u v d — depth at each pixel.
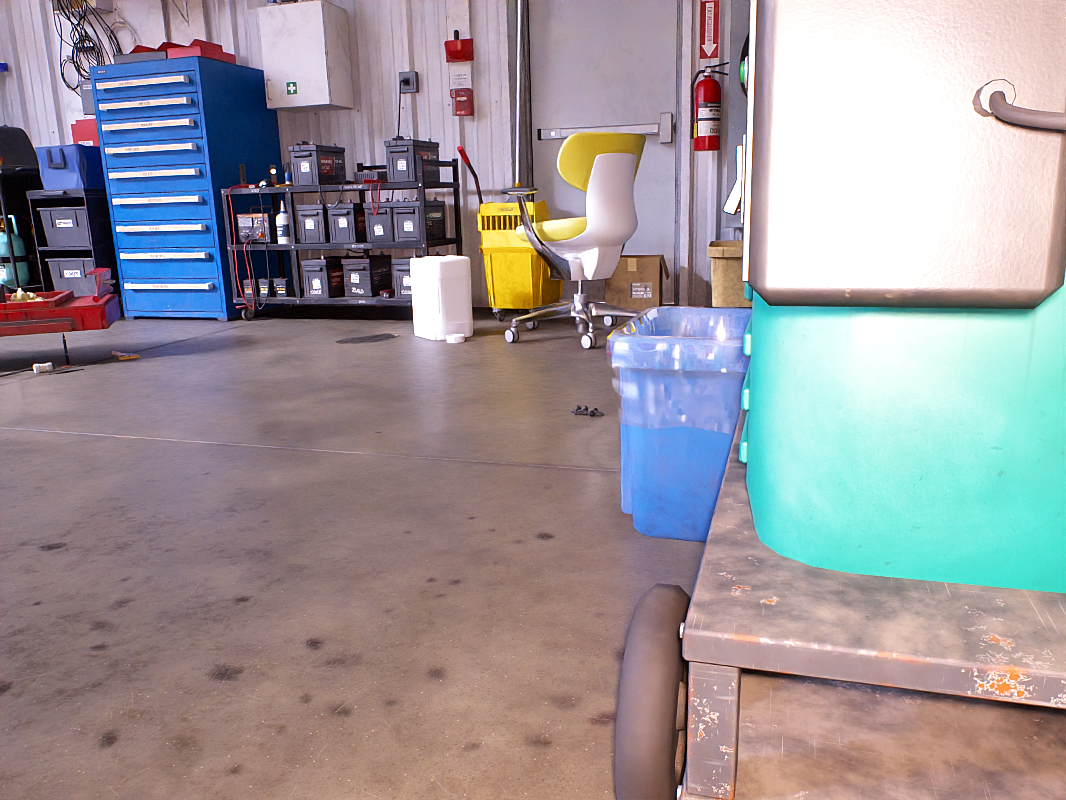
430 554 1.583
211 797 0.942
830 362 0.697
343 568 1.532
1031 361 0.647
